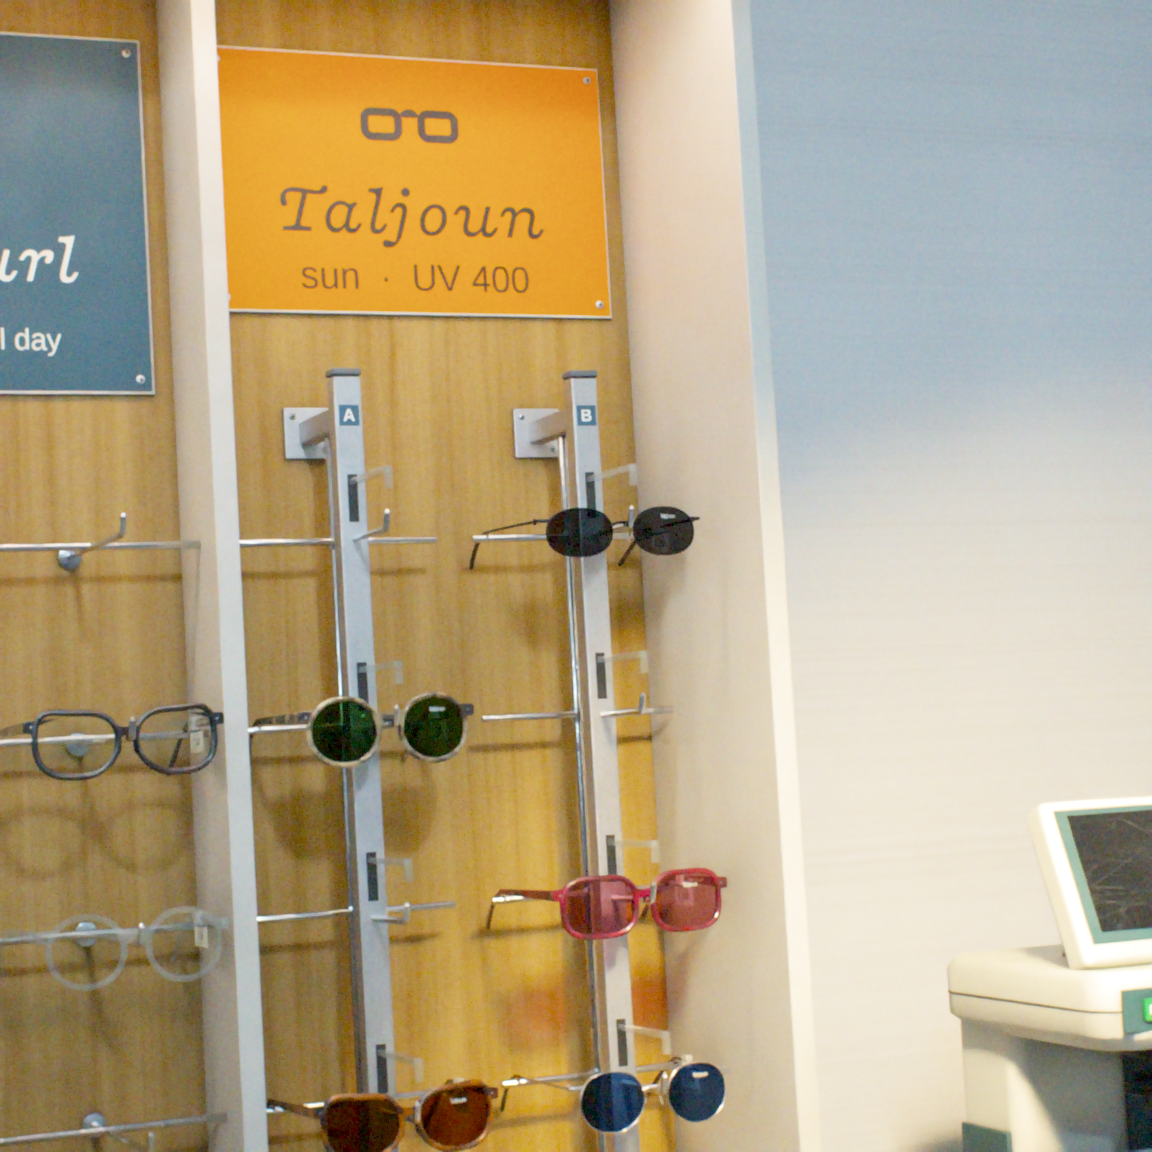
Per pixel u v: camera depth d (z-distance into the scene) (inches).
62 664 74.12
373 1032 72.78
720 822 77.20
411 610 78.65
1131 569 91.63
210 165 73.16
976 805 88.13
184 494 75.27
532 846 79.59
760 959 75.01
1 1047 72.46
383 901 73.25
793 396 86.60
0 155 74.52
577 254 81.83
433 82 80.32
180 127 74.71
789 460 86.32
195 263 73.55
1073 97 92.41
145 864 74.59
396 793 77.93
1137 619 91.55
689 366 78.42
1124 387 92.21
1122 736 90.84
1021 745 89.08
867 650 86.91
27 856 73.23
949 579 88.48
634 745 81.32
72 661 74.25
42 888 73.32
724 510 76.47
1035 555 90.01
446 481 79.49
